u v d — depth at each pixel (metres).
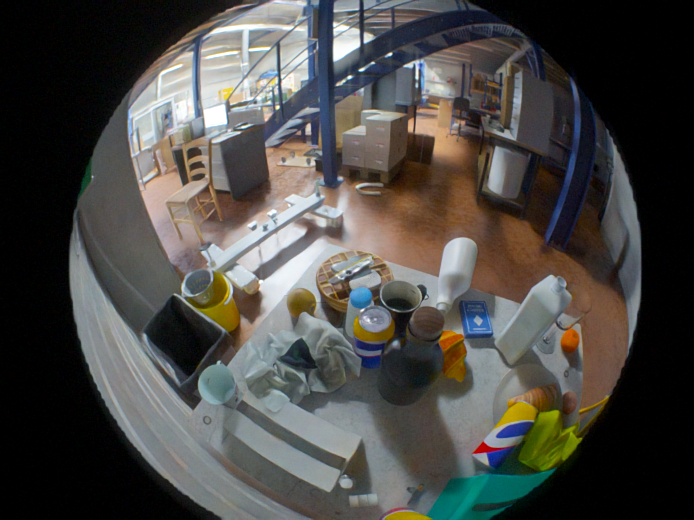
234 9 1.117
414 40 1.475
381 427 0.356
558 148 4.174
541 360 0.415
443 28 1.273
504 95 2.276
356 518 0.219
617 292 1.409
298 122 3.256
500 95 5.010
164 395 0.426
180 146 2.308
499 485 0.148
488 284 1.603
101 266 0.675
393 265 0.650
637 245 0.998
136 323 0.958
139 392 0.261
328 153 2.470
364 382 0.421
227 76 10.539
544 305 0.319
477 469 0.269
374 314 0.387
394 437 0.341
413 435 0.341
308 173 3.015
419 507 0.229
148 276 1.017
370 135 2.464
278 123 2.752
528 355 0.431
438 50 2.010
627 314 1.143
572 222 1.736
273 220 1.791
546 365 0.402
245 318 1.407
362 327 0.365
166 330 0.835
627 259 1.370
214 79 9.814
